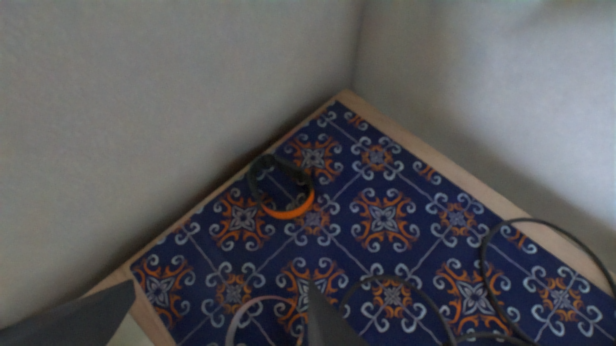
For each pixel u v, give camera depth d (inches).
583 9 7.47
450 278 10.14
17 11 5.09
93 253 10.62
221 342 9.53
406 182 11.94
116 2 6.05
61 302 11.16
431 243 10.72
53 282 10.13
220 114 10.58
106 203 9.48
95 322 3.86
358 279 10.25
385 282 10.16
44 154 7.04
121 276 10.69
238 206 11.76
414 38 11.80
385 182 11.98
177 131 9.63
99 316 3.92
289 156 12.77
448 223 11.05
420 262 10.43
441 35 10.84
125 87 7.38
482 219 11.07
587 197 10.77
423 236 10.85
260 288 10.25
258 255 10.80
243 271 10.55
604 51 7.71
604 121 8.77
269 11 9.07
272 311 9.88
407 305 9.79
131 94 7.62
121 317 4.34
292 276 10.40
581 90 8.68
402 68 13.33
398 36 12.32
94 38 6.19
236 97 10.60
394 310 9.73
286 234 11.10
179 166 10.85
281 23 9.77
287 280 10.34
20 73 5.69
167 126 9.19
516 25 8.82
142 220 11.39
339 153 12.73
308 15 10.46
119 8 6.15
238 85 10.26
